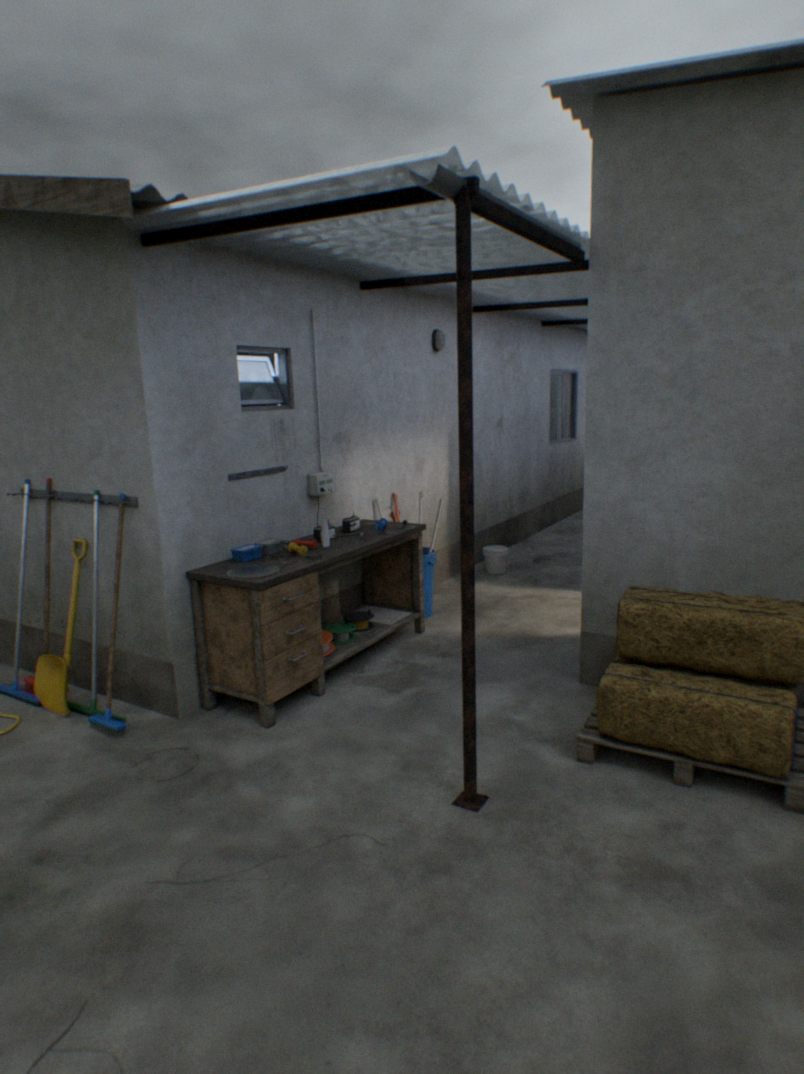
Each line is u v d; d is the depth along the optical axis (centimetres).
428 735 368.1
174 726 386.9
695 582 380.0
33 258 383.2
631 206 360.2
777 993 205.9
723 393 354.6
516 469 808.2
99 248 353.3
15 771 344.2
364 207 277.9
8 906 251.3
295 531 470.5
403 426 581.3
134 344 353.5
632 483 387.5
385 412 555.6
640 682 319.8
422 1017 201.5
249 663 381.8
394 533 480.2
